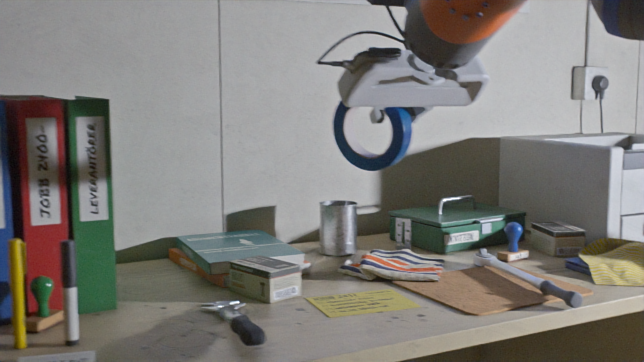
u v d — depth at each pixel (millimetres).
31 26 1354
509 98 1893
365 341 1025
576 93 1982
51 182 1104
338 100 1665
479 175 1874
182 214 1524
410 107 1079
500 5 832
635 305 1237
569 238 1505
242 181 1578
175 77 1487
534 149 1698
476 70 1006
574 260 1405
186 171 1518
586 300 1212
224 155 1553
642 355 1452
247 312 1152
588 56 1991
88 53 1405
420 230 1574
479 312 1139
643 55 2104
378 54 945
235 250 1376
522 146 1733
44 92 1376
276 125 1601
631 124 2111
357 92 975
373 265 1326
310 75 1626
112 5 1416
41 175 1096
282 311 1157
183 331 1067
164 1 1461
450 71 992
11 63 1345
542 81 1939
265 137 1592
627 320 1477
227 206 1568
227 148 1554
